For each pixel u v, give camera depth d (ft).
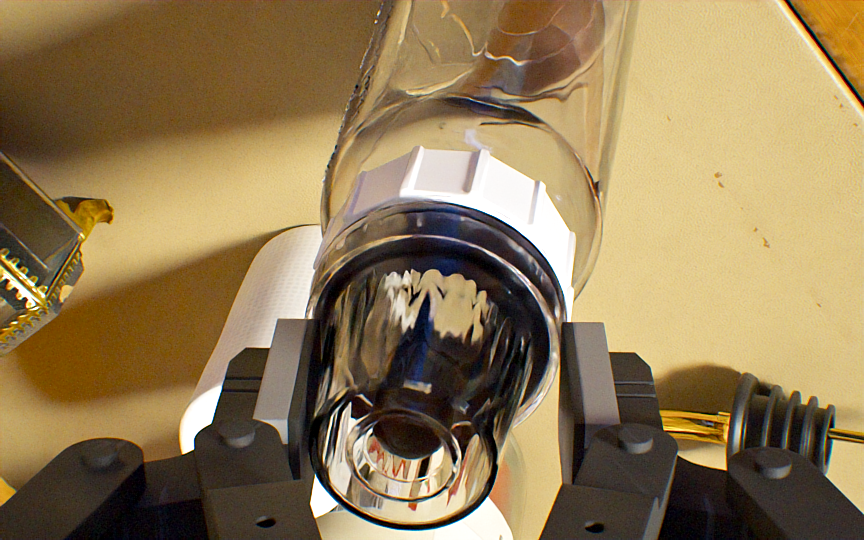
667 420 1.505
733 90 1.375
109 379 1.628
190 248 1.535
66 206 1.483
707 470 0.771
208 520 0.713
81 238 1.478
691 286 1.478
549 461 1.602
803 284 1.460
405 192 0.910
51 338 1.613
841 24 1.330
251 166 1.480
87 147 1.494
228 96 1.447
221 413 0.822
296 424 0.789
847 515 0.704
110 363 1.618
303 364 0.841
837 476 1.562
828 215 1.422
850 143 1.384
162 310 1.576
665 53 1.367
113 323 1.592
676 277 1.475
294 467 0.799
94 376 1.629
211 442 0.763
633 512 0.677
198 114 1.460
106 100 1.466
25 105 1.481
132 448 0.758
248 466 0.743
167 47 1.430
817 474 0.735
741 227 1.440
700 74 1.372
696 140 1.403
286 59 1.420
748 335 1.496
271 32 1.409
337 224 0.951
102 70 1.451
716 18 1.344
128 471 0.739
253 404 0.830
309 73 1.424
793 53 1.350
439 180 0.919
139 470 0.744
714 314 1.489
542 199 0.937
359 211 0.922
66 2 1.422
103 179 1.509
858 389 1.508
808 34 1.349
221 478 0.734
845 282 1.453
